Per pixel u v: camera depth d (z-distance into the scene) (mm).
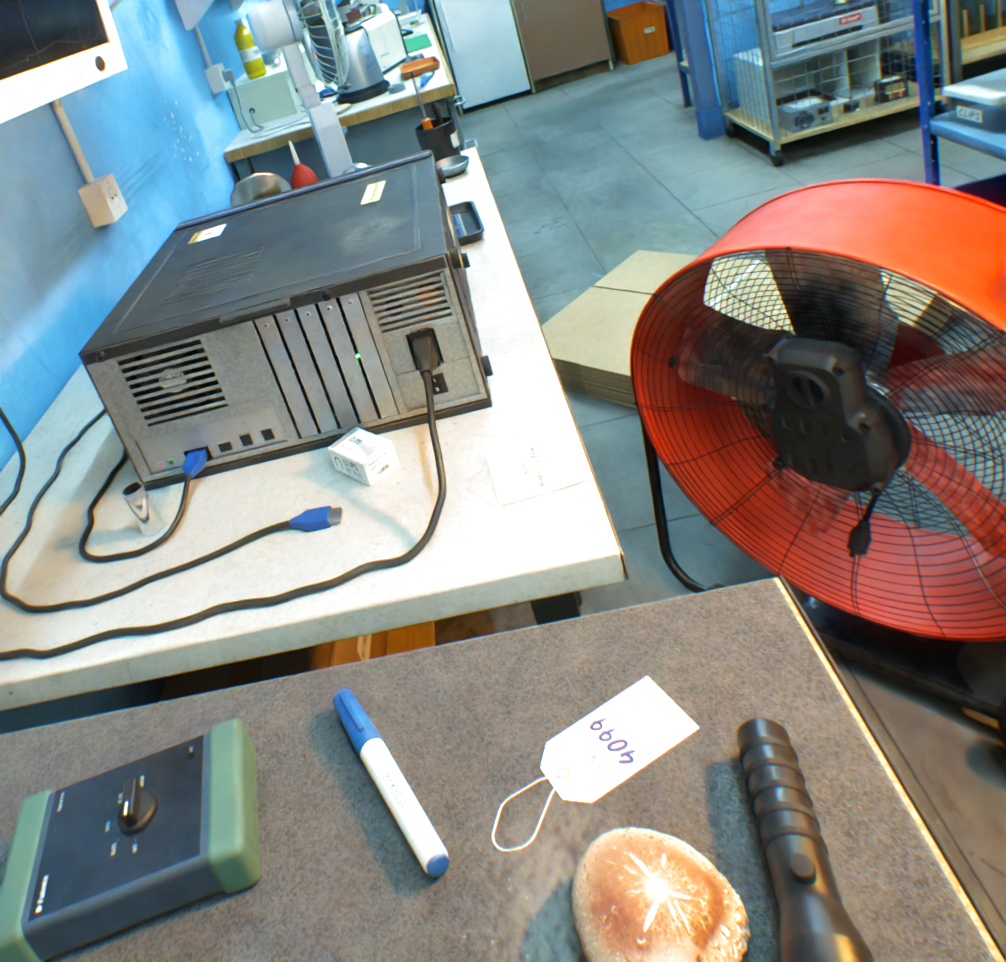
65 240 1375
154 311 866
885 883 389
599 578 611
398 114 2406
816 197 1212
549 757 495
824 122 3224
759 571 1550
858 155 3152
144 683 1243
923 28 1938
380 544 688
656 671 526
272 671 1080
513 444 758
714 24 3604
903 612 1259
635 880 393
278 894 471
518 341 931
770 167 3306
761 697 490
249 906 469
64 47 516
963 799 1113
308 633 642
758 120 3513
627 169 3798
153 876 468
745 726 452
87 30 545
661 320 1428
